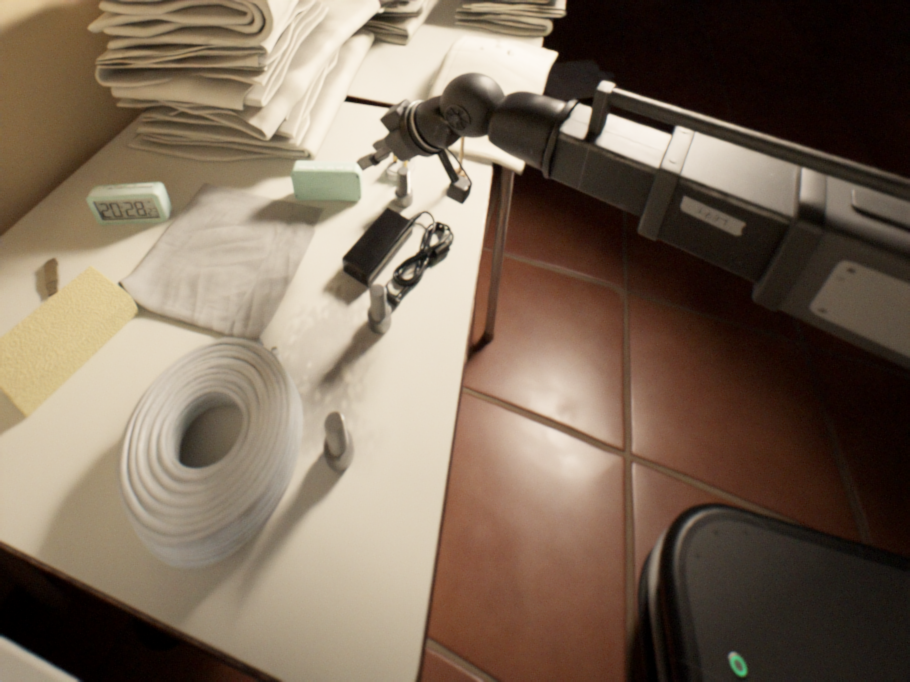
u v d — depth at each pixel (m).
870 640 0.677
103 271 0.693
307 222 0.752
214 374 0.517
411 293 0.646
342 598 0.412
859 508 0.997
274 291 0.654
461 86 0.526
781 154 0.368
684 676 0.661
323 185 0.771
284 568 0.429
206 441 0.512
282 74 0.830
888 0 2.937
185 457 0.501
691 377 1.217
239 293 0.651
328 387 0.551
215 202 0.792
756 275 0.388
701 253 0.409
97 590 0.423
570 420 1.148
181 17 0.747
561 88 2.287
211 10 0.747
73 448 0.512
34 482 0.488
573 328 1.332
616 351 1.276
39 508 0.471
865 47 2.497
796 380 1.201
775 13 2.853
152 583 0.424
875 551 0.754
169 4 0.748
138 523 0.417
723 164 0.404
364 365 0.571
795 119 2.039
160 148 0.900
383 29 1.254
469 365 1.262
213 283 0.665
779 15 2.830
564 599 0.905
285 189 0.814
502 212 1.066
